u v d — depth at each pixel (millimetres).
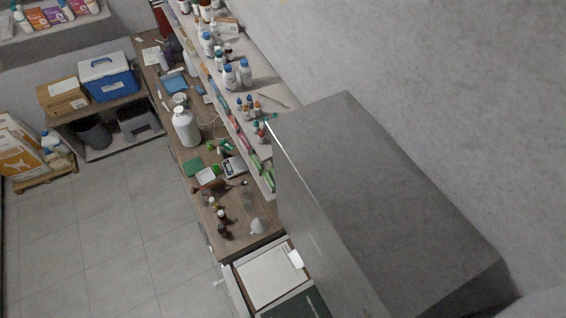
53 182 2838
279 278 1481
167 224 2589
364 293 644
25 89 2538
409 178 679
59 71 2560
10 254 2461
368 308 660
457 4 464
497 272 609
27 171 2688
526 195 486
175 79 2267
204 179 1786
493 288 637
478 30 451
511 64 428
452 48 501
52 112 2411
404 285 553
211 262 2405
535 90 413
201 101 2151
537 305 465
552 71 387
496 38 432
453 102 542
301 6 891
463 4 456
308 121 778
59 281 2338
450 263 574
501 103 463
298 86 1149
